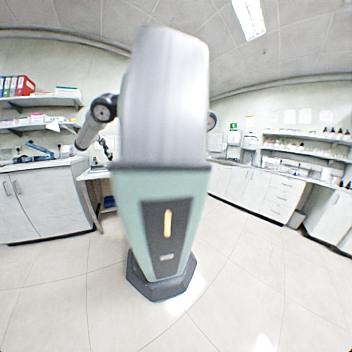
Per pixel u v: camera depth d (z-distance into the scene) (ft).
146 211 0.516
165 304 0.875
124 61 2.410
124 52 2.103
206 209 4.758
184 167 0.515
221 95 5.817
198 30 1.330
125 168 0.415
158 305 0.843
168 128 0.479
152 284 0.926
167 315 0.668
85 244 1.768
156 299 0.764
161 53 0.304
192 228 0.712
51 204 1.252
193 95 0.457
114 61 2.159
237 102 4.973
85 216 1.990
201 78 0.430
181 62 0.358
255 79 3.085
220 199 5.758
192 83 0.428
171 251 0.731
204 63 0.393
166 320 0.578
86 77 1.823
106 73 2.248
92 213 2.111
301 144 2.382
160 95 0.406
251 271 1.330
